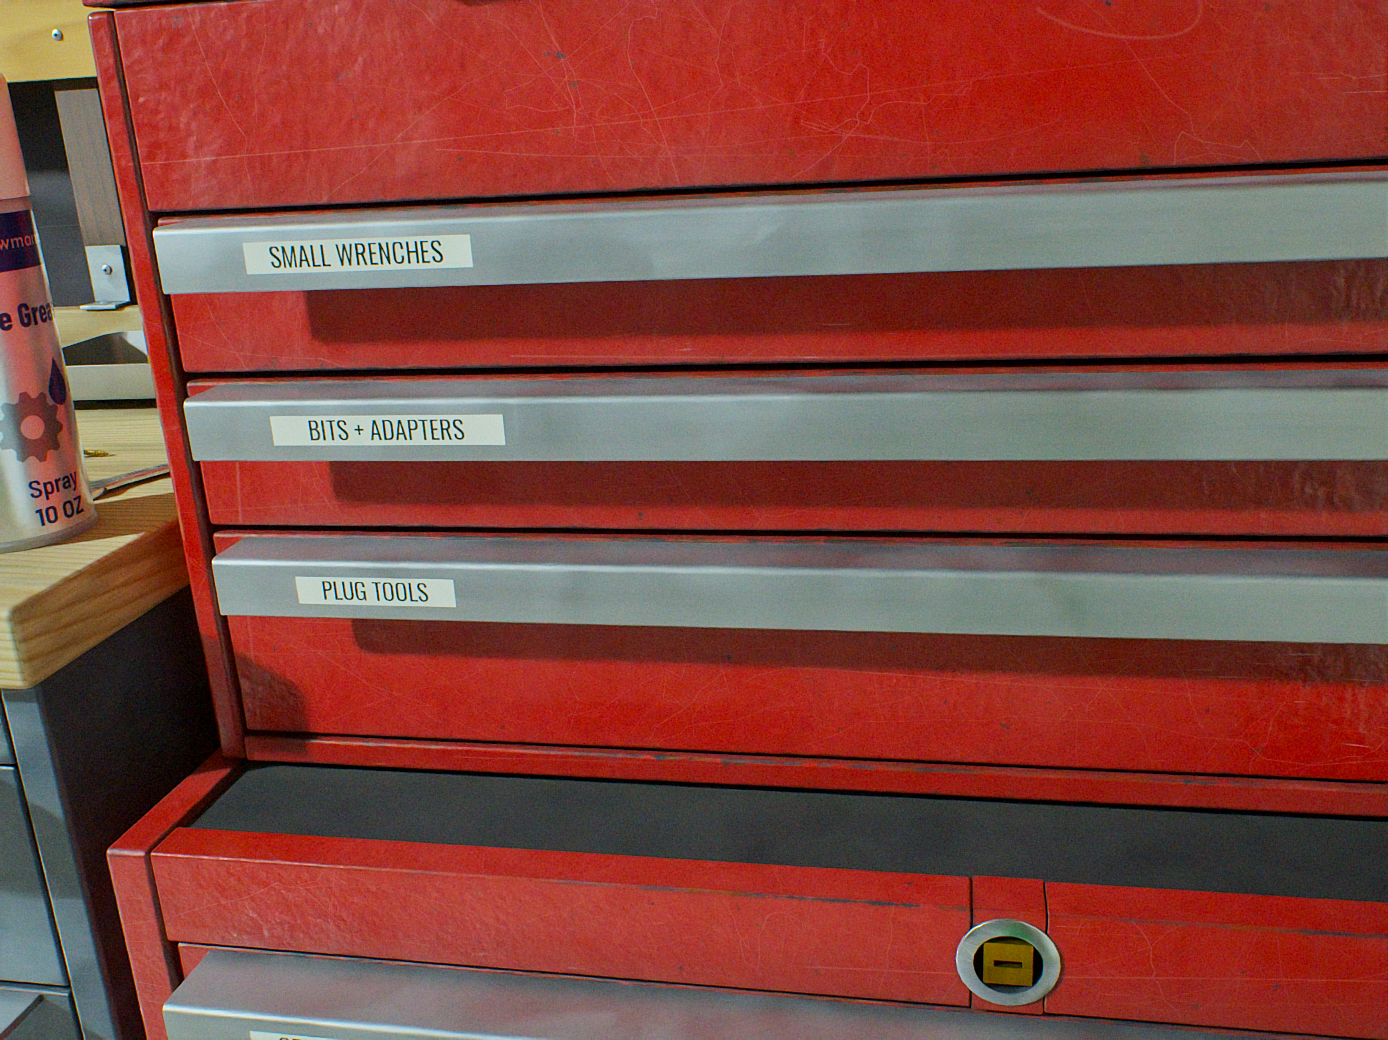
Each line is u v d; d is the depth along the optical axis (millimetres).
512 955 479
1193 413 415
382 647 532
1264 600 429
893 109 428
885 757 503
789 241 423
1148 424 419
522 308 475
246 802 537
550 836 499
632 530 504
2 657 509
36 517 572
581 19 438
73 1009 581
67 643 533
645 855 483
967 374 451
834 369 464
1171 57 407
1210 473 446
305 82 464
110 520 608
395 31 452
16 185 549
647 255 434
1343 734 465
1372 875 446
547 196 728
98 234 987
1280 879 446
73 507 587
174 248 466
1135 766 484
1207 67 406
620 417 453
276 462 515
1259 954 420
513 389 470
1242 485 445
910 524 472
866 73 426
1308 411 408
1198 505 450
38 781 540
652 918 462
